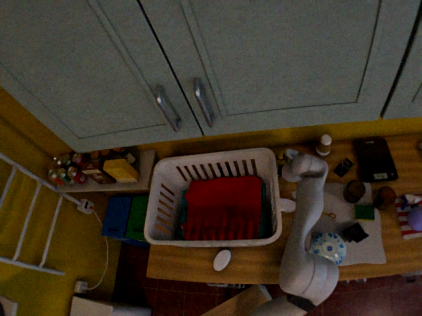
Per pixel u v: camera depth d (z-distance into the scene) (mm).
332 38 306
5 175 1032
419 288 1210
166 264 960
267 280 822
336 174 952
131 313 1408
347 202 878
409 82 346
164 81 410
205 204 1022
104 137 572
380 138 949
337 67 349
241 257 895
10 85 416
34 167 1223
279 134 1035
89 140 592
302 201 532
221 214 972
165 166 986
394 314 1192
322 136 944
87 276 1521
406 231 739
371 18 265
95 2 277
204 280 886
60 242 1345
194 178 1058
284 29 306
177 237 1007
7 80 403
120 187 1140
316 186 551
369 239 780
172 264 954
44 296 1141
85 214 1605
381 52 309
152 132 547
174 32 324
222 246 903
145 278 1836
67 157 1213
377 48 302
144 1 281
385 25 269
